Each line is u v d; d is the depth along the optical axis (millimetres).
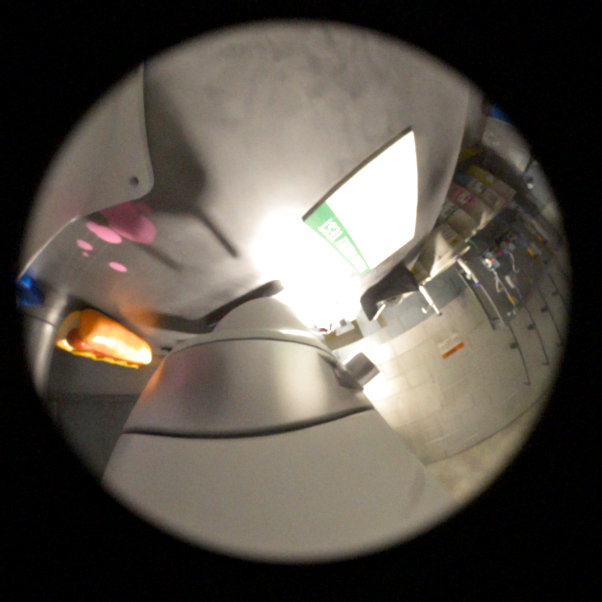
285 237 90
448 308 858
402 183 65
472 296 703
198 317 140
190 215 52
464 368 590
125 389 109
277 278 130
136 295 72
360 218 90
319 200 71
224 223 65
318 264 132
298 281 148
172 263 69
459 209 582
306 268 132
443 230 614
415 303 1086
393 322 1176
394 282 240
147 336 131
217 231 67
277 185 57
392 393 945
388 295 256
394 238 129
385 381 1032
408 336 1047
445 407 563
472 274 566
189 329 159
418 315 1040
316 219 82
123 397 102
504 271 377
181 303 107
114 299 60
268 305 64
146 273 63
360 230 103
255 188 55
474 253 722
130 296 69
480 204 427
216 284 105
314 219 81
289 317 55
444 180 62
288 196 64
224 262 89
